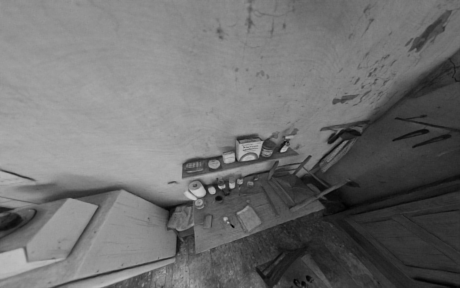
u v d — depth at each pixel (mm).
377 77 730
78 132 498
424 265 807
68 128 476
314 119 881
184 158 816
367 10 452
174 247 1217
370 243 1100
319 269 1149
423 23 554
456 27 620
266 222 923
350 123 1064
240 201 1078
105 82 401
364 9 447
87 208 613
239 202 1070
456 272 692
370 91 815
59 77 362
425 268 802
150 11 318
